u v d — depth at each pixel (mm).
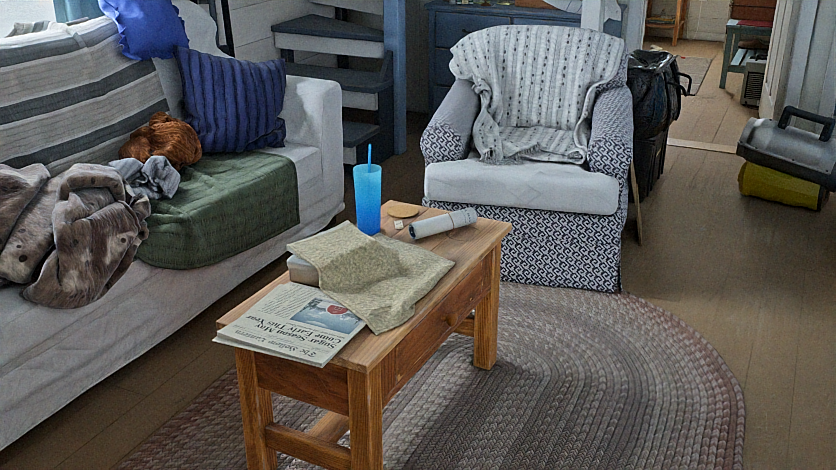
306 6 5004
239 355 2068
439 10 4614
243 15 4467
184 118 3522
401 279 2171
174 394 2580
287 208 3258
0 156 2723
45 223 2329
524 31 3527
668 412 2479
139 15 3185
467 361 2728
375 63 5436
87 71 3025
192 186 2974
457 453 2308
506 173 3070
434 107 4824
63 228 2260
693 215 3855
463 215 2479
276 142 3408
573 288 3189
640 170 3904
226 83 3271
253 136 3294
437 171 3115
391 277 2183
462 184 3101
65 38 2976
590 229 3084
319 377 1976
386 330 1962
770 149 3893
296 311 2019
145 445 2343
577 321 2967
